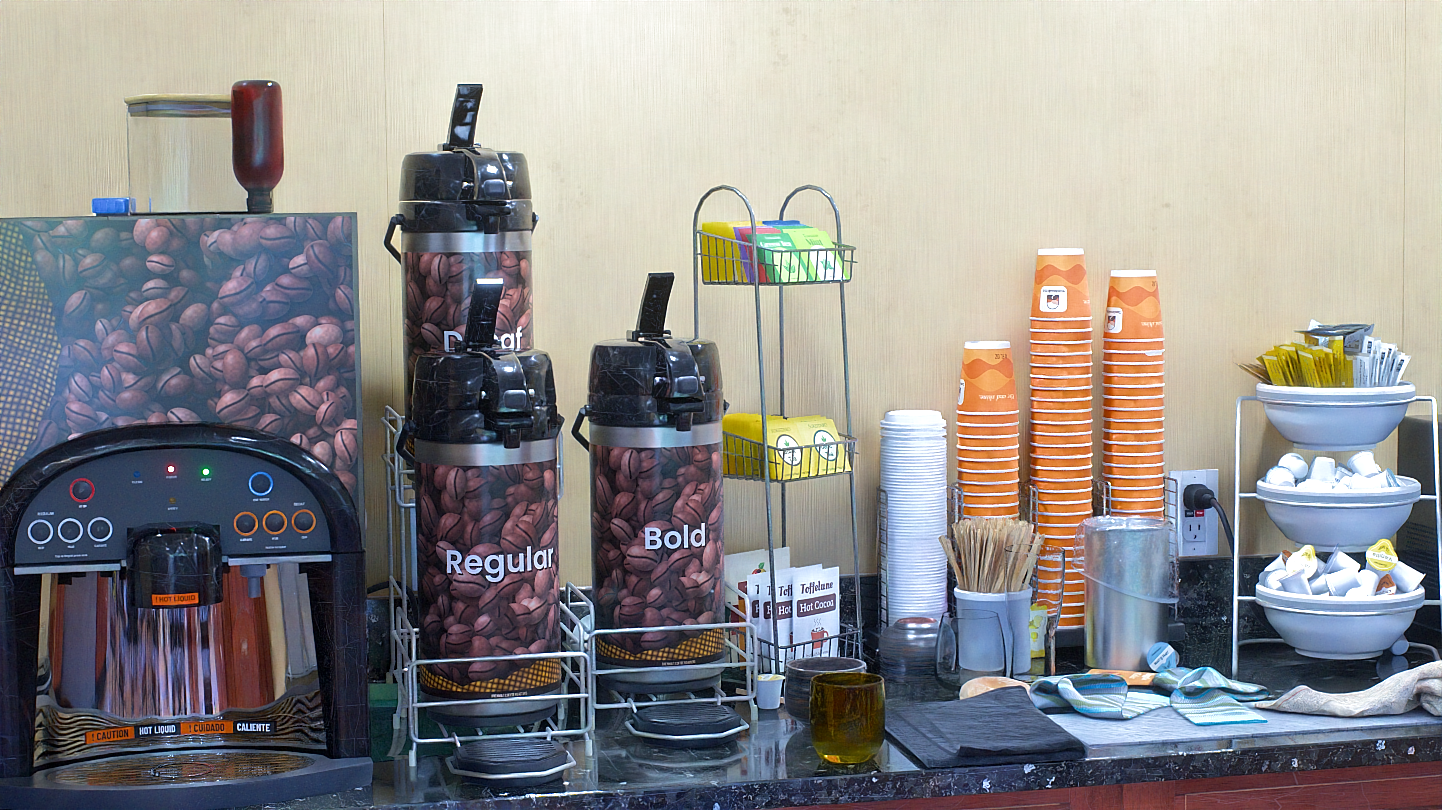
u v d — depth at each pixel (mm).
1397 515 2991
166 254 2407
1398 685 2678
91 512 2408
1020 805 2540
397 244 2982
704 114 3052
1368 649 2912
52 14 2871
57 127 2883
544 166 3013
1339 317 3262
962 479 3080
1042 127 3149
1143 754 2534
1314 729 2628
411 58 2967
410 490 3010
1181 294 3210
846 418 3124
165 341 2414
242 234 2421
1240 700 2784
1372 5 3236
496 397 2477
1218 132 3203
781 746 2598
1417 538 3189
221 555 2402
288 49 2934
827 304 3106
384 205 2975
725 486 3097
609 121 3026
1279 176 3227
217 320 2423
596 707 2689
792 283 2904
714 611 2739
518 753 2456
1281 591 2920
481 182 2704
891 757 2538
